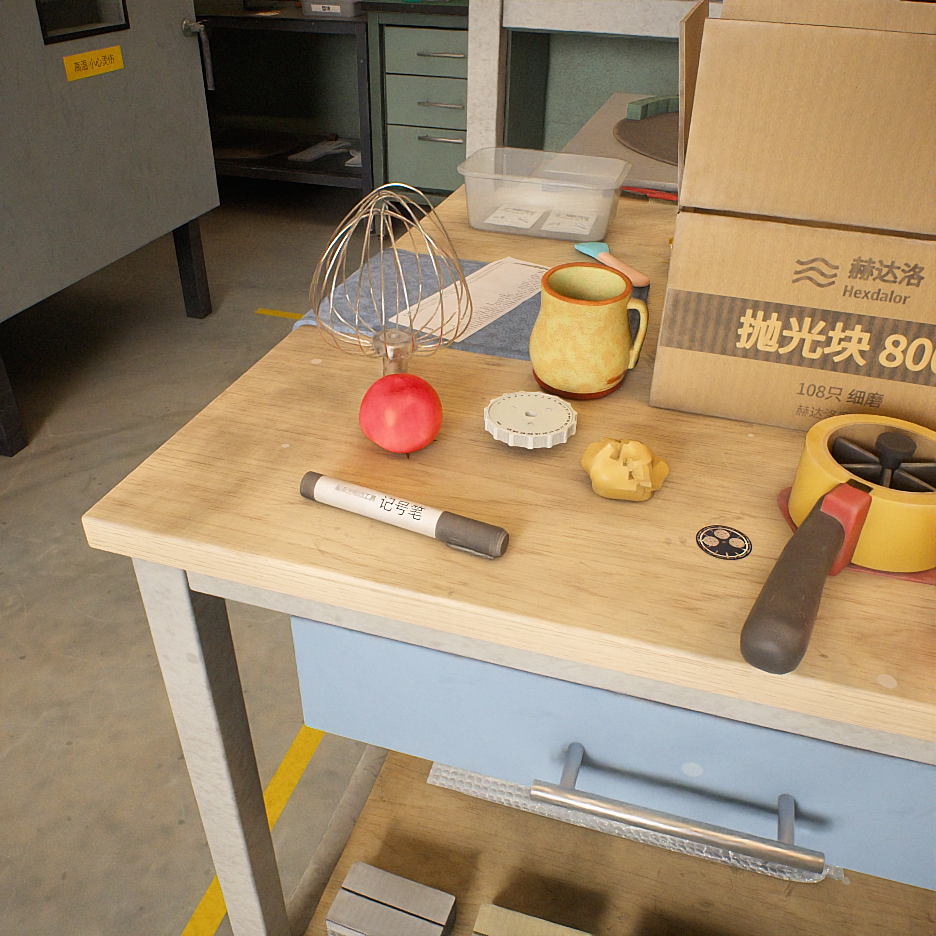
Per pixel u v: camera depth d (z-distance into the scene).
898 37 0.464
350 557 0.493
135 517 0.520
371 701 0.568
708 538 0.513
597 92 3.465
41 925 1.088
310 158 3.474
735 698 0.470
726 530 0.520
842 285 0.558
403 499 0.514
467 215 1.037
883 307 0.558
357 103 3.781
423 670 0.536
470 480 0.561
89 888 1.133
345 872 0.971
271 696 1.424
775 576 0.427
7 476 1.944
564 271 0.651
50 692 1.417
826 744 0.472
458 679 0.531
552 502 0.542
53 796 1.251
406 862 0.984
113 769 1.294
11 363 2.417
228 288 2.910
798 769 0.487
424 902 0.896
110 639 1.523
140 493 0.541
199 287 2.640
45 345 2.518
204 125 2.349
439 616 0.472
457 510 0.533
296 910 0.948
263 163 3.442
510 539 0.510
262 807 0.742
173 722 1.373
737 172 0.538
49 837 1.194
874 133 0.499
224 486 0.549
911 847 0.494
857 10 0.672
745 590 0.475
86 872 1.152
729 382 0.618
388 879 0.917
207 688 0.611
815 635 0.447
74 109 1.870
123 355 2.471
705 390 0.627
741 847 0.472
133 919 1.100
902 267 0.541
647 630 0.448
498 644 0.501
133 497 0.537
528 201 1.092
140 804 1.245
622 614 0.458
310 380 0.672
